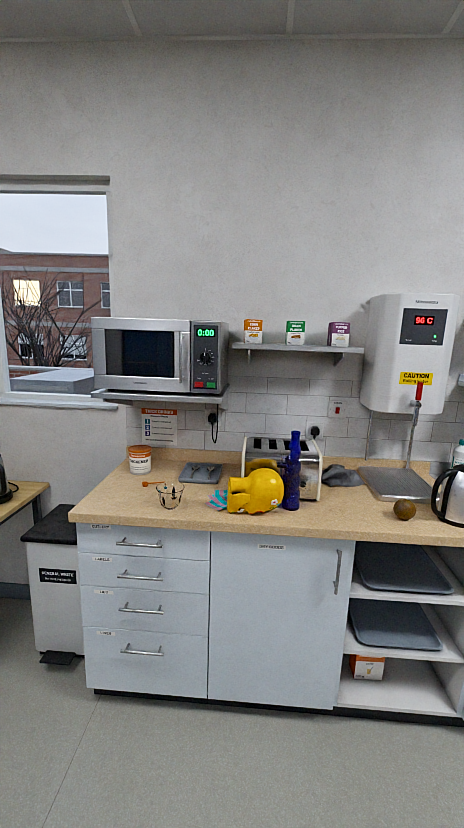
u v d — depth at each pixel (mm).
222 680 1508
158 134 1633
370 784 1350
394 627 1594
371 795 1318
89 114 1633
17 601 2184
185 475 1732
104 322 1421
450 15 1394
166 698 1628
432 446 1848
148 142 1642
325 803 1291
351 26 1459
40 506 2001
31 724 1514
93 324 1425
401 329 1514
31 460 2009
